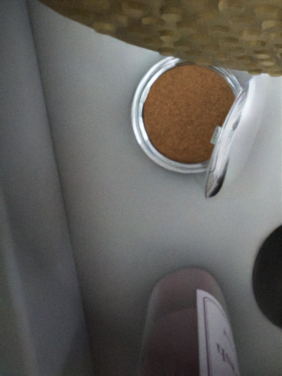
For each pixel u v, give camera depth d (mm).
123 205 252
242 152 218
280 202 274
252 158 269
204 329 196
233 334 271
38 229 200
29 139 206
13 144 187
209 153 252
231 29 51
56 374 194
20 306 172
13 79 198
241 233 269
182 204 260
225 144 188
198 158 250
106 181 249
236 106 190
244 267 271
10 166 181
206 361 174
